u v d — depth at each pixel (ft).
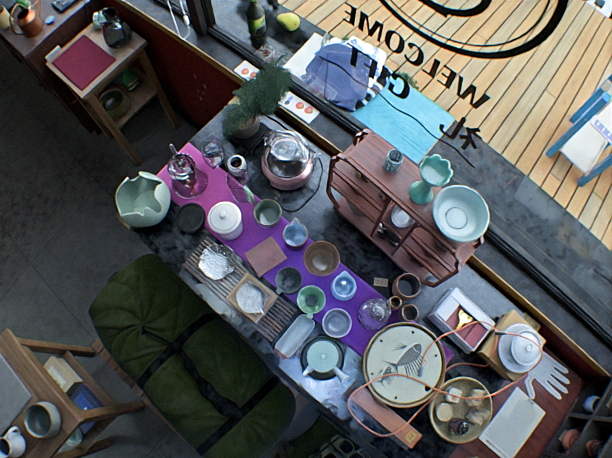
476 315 3.990
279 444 6.320
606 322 4.048
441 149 4.585
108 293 4.768
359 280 4.287
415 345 3.923
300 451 5.342
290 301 4.227
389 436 3.793
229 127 3.556
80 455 5.235
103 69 5.475
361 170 3.321
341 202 4.394
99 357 6.725
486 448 4.066
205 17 4.702
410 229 3.428
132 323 4.653
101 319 4.717
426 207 3.238
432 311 4.129
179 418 4.445
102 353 5.397
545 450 3.963
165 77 6.707
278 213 4.415
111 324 4.650
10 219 7.398
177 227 4.428
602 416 3.609
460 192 3.083
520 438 4.077
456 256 3.160
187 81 6.118
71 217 7.416
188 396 4.437
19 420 4.164
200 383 4.451
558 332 4.049
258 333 4.136
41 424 4.137
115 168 7.693
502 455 4.029
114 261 7.195
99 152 7.790
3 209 7.457
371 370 3.852
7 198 7.523
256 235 4.408
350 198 3.973
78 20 5.637
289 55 4.919
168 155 7.767
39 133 7.931
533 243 4.294
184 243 4.381
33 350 4.968
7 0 5.448
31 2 5.548
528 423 4.121
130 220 3.995
